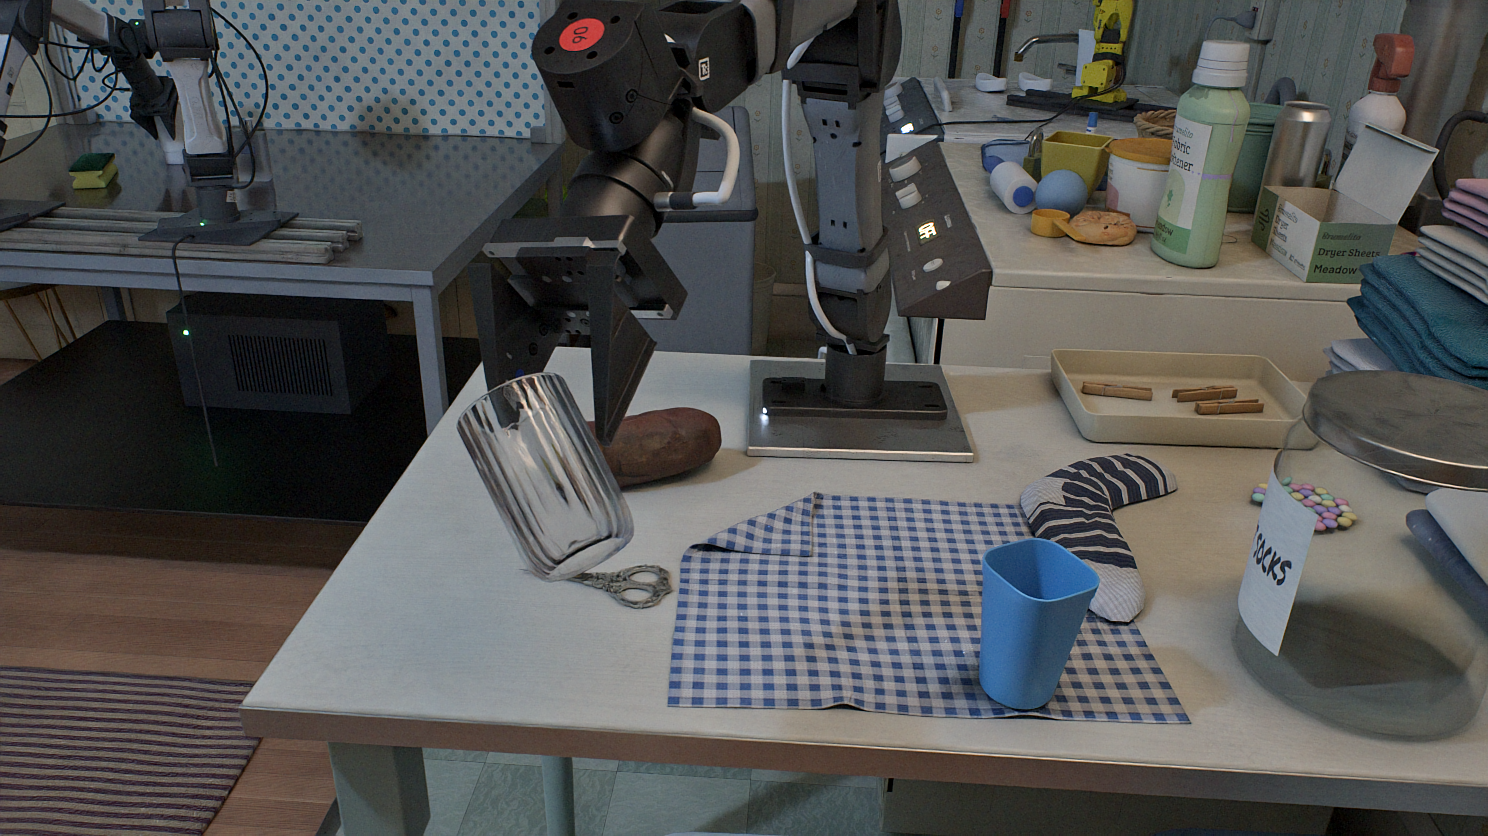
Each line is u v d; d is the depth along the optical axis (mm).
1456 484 657
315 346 2536
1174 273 1355
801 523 958
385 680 764
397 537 927
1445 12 1492
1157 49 3060
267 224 1983
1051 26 3256
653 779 1894
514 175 2507
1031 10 3241
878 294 1073
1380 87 1437
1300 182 1481
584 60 603
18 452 2403
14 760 1890
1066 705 756
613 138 638
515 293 661
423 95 2825
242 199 2273
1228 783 714
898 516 976
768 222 3565
